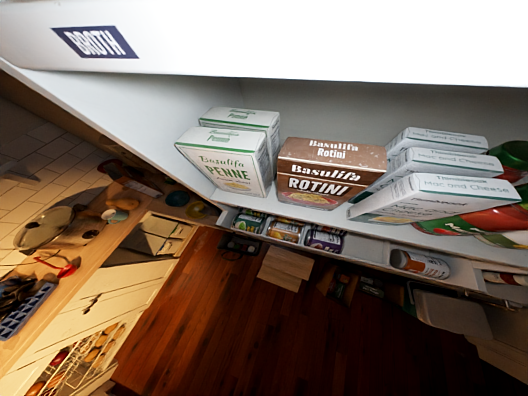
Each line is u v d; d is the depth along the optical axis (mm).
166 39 60
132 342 1271
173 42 60
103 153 1018
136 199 970
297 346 1191
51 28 66
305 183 217
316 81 290
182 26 54
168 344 1249
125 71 79
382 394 1036
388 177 208
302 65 57
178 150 235
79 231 794
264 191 305
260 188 291
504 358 956
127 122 162
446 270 401
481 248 267
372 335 1196
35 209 824
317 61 54
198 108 246
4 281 749
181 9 50
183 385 1120
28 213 806
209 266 1551
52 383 827
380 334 1196
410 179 163
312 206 312
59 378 882
